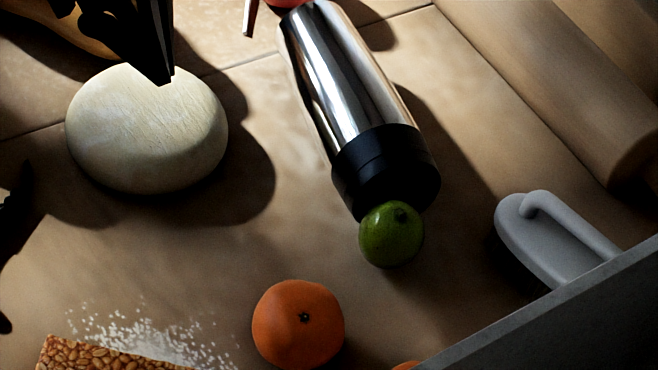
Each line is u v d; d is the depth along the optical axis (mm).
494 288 1166
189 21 1329
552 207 1132
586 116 1226
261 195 1199
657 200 1259
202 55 1301
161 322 1099
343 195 1162
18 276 1108
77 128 1176
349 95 1180
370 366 1098
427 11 1385
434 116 1290
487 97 1316
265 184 1208
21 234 1136
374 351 1108
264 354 1067
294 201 1199
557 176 1261
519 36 1276
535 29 1272
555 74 1250
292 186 1210
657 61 1292
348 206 1161
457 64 1340
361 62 1208
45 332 1077
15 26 1293
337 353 1102
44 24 1262
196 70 1287
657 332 1104
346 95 1181
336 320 1072
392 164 1133
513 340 956
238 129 1246
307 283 1082
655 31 1282
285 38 1254
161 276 1128
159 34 959
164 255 1142
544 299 970
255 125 1252
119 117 1178
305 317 1062
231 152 1226
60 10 896
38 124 1217
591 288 983
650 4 1297
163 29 987
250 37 1326
